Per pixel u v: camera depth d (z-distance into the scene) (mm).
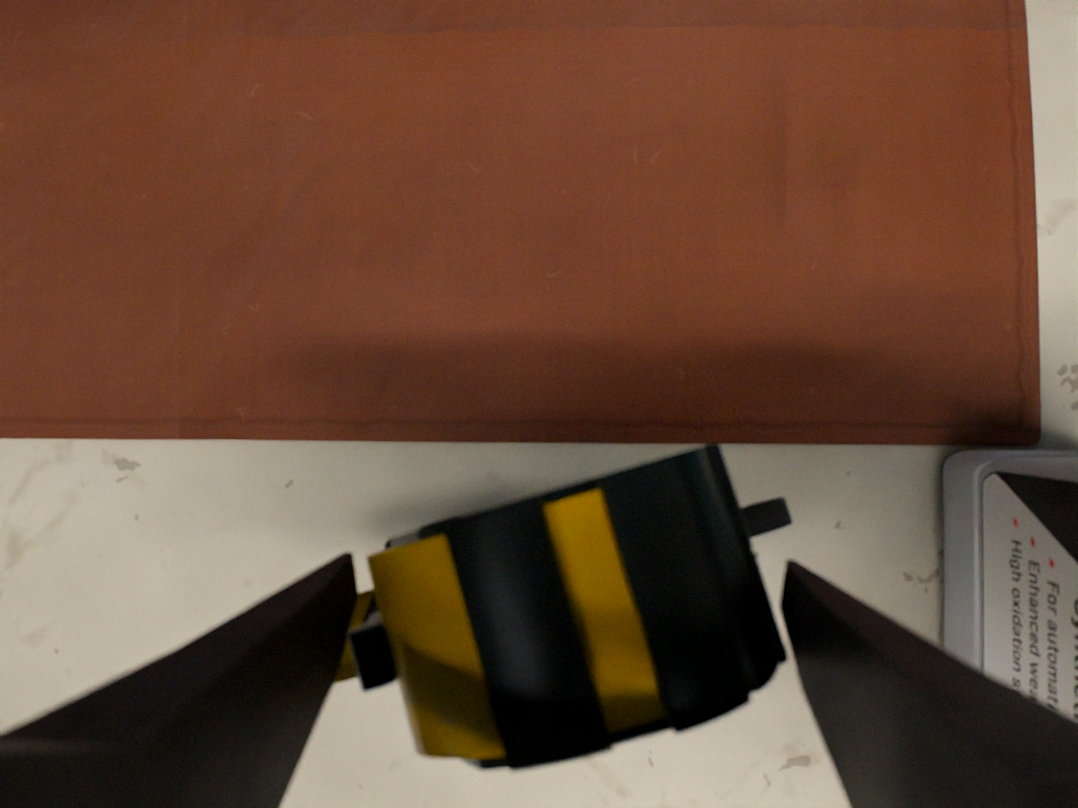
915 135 233
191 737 78
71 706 75
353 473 239
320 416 239
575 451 236
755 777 231
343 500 239
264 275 241
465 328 238
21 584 243
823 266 233
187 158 243
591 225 237
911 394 231
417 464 238
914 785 81
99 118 244
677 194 236
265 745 94
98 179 244
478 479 237
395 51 240
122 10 244
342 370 239
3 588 243
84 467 243
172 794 75
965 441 230
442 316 238
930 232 232
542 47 239
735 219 235
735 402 234
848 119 234
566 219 237
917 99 233
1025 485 185
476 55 239
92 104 245
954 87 233
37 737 70
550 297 237
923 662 85
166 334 242
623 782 233
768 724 232
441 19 240
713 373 234
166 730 74
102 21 245
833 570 232
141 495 242
